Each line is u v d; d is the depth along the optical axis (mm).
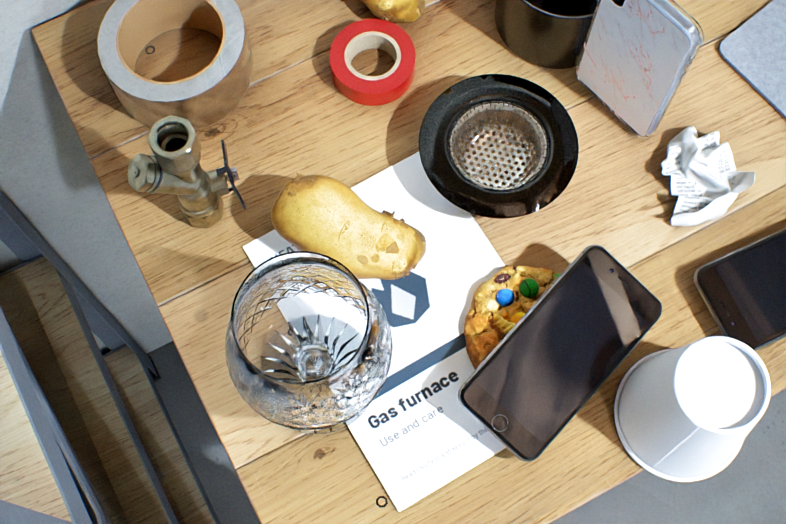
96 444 1031
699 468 651
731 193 717
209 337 698
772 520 1509
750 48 773
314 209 667
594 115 758
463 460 672
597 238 726
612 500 1516
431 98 760
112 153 741
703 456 627
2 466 648
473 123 734
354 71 744
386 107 757
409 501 663
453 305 706
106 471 1022
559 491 669
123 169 737
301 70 765
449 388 687
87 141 744
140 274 1304
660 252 724
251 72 761
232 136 747
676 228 730
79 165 1004
